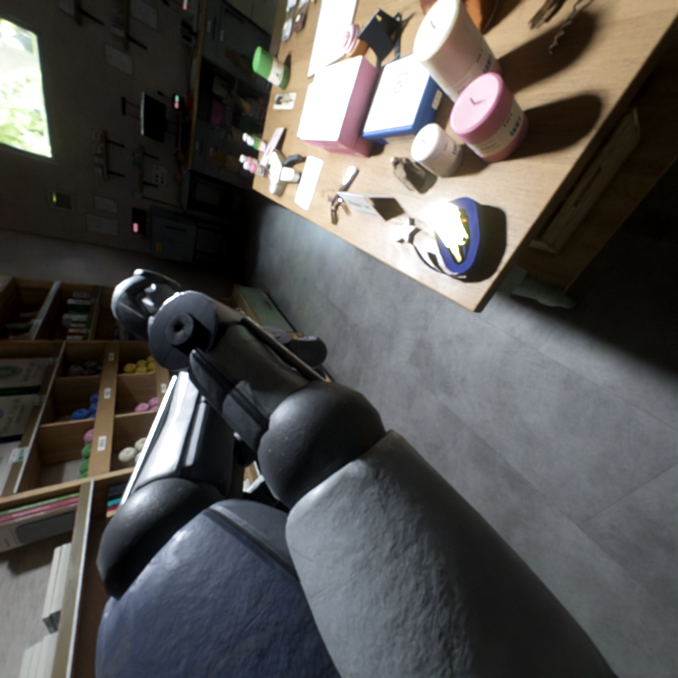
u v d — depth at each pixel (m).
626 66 0.306
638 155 0.654
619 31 0.310
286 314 2.734
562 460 0.963
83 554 0.833
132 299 0.058
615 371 0.858
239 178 3.192
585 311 0.916
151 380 1.596
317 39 0.823
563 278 0.768
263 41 2.623
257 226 3.400
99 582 0.989
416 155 0.442
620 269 0.850
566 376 0.955
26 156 2.723
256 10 2.483
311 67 0.850
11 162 2.698
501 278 0.423
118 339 2.049
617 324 0.855
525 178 0.385
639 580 0.815
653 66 0.305
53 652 0.691
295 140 0.943
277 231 2.918
